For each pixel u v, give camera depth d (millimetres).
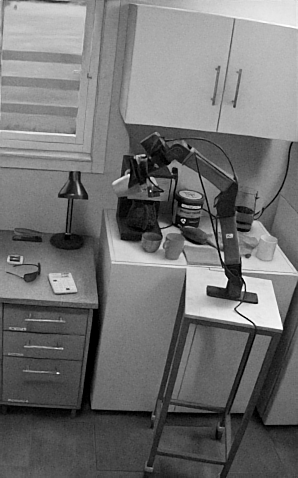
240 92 2128
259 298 1976
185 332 1889
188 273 2115
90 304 2216
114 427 2571
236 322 1825
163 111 2178
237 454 2432
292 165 2465
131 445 2468
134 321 2338
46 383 2457
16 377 2443
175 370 1974
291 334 2365
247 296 1964
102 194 2679
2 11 2332
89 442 2472
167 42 2041
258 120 2182
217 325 1848
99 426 2572
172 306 2299
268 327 1805
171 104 2162
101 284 2538
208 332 2364
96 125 2499
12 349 2365
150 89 2135
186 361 2444
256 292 2015
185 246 2350
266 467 2356
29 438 2471
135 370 2471
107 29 2285
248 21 1986
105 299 2323
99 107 2457
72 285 2300
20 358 2389
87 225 2761
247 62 2066
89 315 2272
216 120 2189
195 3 2229
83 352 2393
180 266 2217
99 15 2327
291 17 2234
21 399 2508
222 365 2455
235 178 1756
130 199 2475
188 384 2512
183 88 2129
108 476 2293
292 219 2443
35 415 2612
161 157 1819
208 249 2349
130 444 2473
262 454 2432
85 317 2277
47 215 2738
